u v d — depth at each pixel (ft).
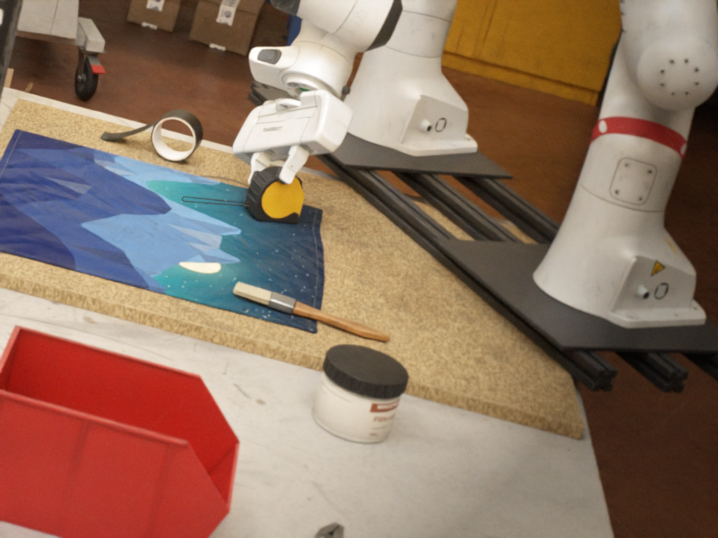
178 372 6.095
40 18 18.074
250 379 7.130
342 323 7.567
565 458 7.129
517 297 8.025
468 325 7.942
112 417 6.168
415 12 9.354
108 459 5.715
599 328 7.915
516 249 8.566
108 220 8.079
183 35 21.511
